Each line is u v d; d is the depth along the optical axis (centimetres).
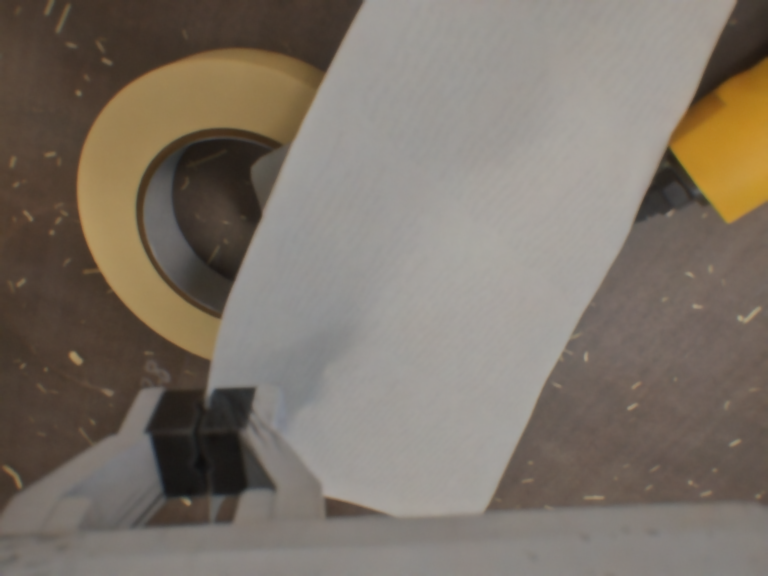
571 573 7.9
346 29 22.1
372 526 8.7
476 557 8.1
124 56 23.5
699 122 19.7
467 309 19.7
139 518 12.0
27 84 24.5
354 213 15.3
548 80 16.7
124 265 25.1
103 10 22.8
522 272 19.7
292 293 15.0
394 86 14.7
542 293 20.5
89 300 29.4
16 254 28.5
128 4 22.6
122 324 29.9
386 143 15.0
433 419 21.9
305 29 22.3
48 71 24.1
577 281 20.8
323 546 8.3
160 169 23.3
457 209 17.4
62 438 34.3
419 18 14.6
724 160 18.9
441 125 15.9
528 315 20.8
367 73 14.1
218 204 26.1
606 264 21.2
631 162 18.7
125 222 24.1
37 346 31.2
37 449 34.9
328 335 17.1
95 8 22.8
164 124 22.0
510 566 8.0
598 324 26.9
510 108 16.7
